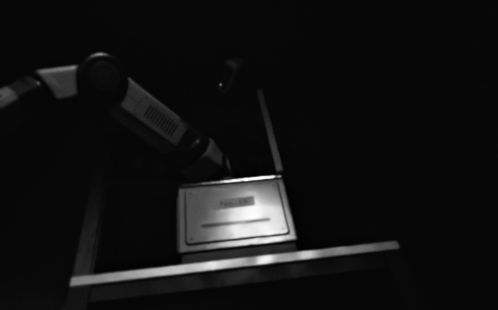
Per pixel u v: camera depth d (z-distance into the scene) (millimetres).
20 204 1962
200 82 2702
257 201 798
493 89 2055
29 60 2461
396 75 2850
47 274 1730
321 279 601
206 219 767
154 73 2621
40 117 2431
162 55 2550
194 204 793
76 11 2321
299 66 2714
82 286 585
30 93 800
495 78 1486
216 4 2392
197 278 594
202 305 656
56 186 2076
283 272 600
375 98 2955
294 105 2902
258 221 762
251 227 753
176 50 2538
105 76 866
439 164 2436
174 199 1542
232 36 2527
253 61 2652
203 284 587
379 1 2503
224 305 664
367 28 2605
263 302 673
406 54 2756
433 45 2548
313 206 1664
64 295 1677
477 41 1576
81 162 2223
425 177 2553
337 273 599
